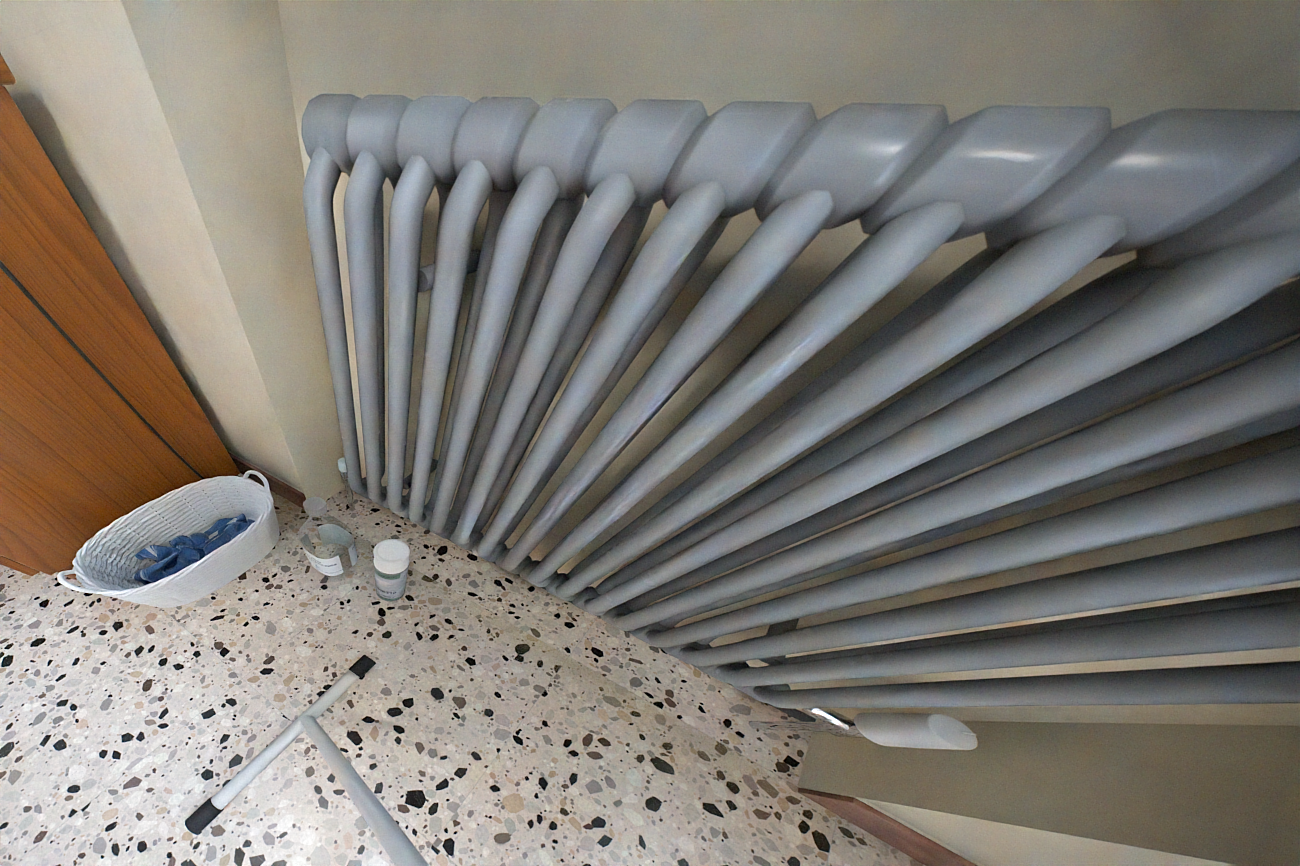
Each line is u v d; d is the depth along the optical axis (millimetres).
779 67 208
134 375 597
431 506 688
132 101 317
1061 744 378
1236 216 132
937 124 154
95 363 549
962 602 263
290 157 393
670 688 644
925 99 192
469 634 708
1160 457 200
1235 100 156
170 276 488
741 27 206
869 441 265
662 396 269
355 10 289
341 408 519
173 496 754
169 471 766
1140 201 137
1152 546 262
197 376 689
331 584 779
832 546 278
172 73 298
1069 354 161
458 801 546
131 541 743
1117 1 155
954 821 410
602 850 511
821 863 501
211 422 844
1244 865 266
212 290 457
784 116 171
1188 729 326
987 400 183
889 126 158
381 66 306
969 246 216
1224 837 279
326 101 273
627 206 217
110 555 715
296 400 633
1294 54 146
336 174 302
